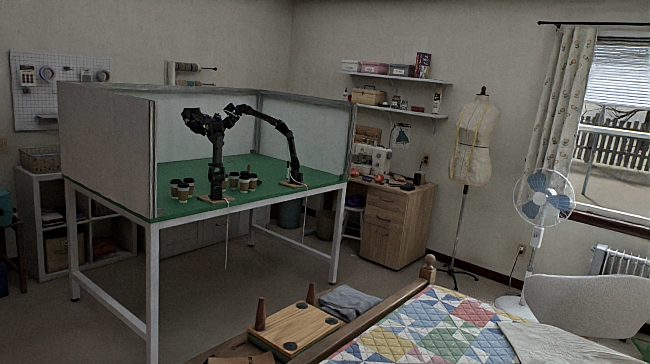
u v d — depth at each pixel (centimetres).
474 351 188.2
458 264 423.8
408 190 385.2
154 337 240.9
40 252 321.2
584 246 355.9
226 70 457.2
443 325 205.9
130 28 371.7
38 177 308.9
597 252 329.8
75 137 263.8
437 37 408.2
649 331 335.2
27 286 319.4
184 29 410.2
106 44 359.7
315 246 442.3
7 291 304.9
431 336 196.1
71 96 259.7
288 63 524.0
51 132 342.9
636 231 331.9
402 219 387.7
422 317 211.0
